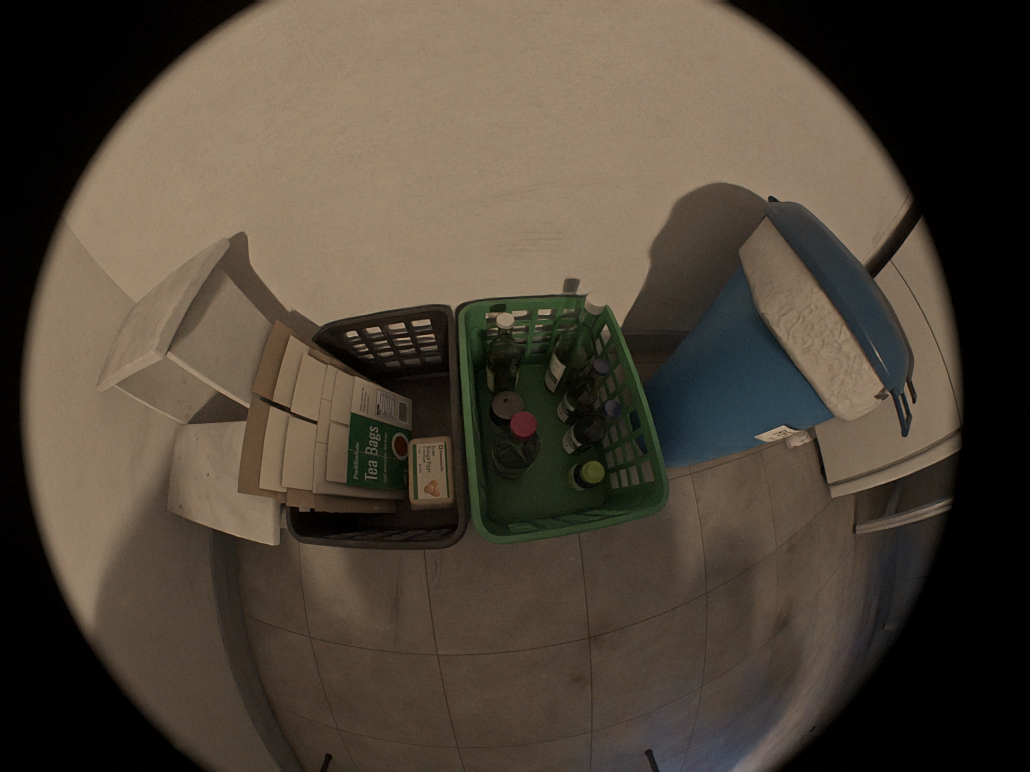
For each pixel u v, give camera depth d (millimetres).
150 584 160
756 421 264
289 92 96
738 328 247
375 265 377
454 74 134
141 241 130
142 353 125
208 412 428
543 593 468
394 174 244
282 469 321
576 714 324
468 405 389
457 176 262
